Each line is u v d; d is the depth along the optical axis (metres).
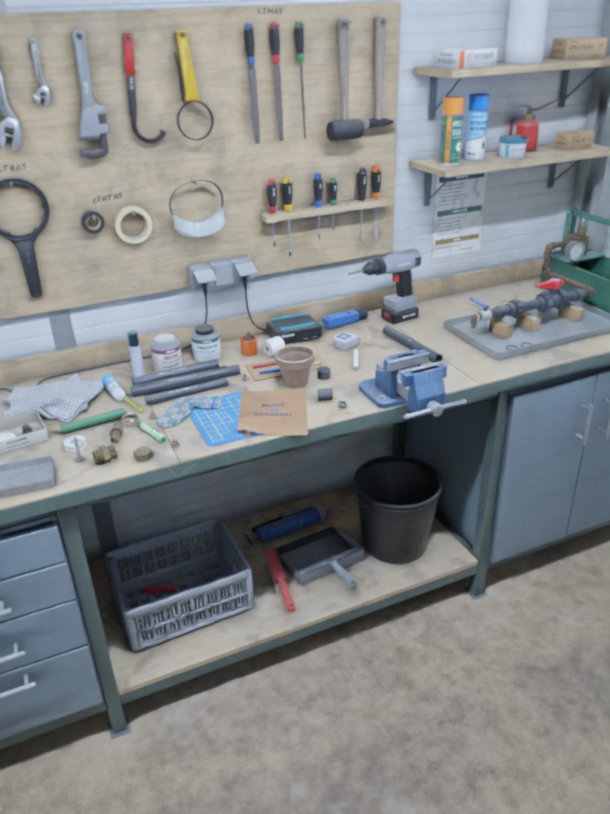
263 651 2.161
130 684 2.005
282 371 1.969
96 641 1.866
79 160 1.889
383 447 2.846
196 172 2.031
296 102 2.060
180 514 2.578
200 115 1.966
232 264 2.151
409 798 1.860
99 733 2.058
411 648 2.295
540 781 1.890
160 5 1.826
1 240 1.898
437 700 2.120
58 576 1.706
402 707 2.103
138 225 2.030
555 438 2.251
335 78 2.076
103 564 2.449
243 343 2.178
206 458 1.710
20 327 2.043
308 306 2.379
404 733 2.027
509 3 2.219
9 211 1.875
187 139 1.980
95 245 2.005
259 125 2.013
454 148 2.195
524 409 2.129
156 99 1.901
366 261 2.424
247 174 2.095
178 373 2.059
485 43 2.246
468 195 2.474
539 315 2.400
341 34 1.983
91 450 1.744
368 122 2.135
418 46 2.159
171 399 1.960
